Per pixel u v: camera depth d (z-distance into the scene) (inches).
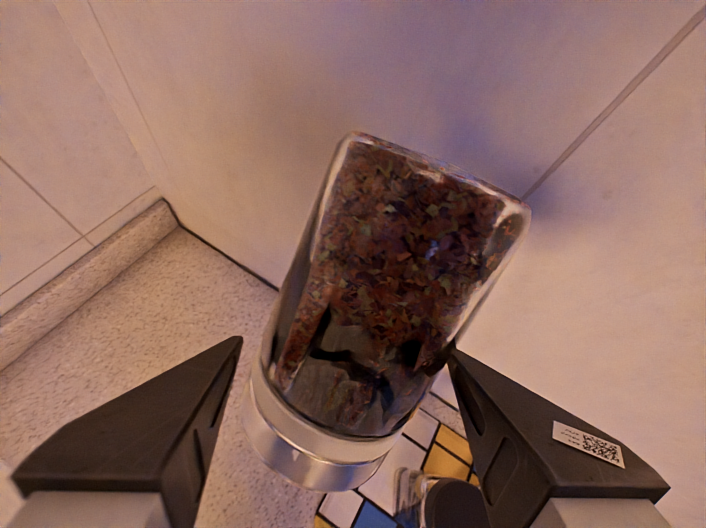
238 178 10.55
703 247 4.57
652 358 6.55
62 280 13.43
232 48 6.64
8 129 9.62
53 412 12.74
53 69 9.77
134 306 15.25
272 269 15.21
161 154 12.52
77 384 13.34
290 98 6.78
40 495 2.22
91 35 9.14
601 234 5.24
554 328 7.50
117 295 15.39
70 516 2.13
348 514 12.45
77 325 14.47
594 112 4.12
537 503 2.66
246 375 14.47
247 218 12.49
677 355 6.16
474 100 4.81
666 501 10.66
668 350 6.19
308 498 12.58
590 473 2.60
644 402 7.67
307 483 4.06
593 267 5.77
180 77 8.31
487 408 3.52
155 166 13.79
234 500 12.21
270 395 4.05
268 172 9.31
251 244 14.32
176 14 6.80
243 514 12.05
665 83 3.58
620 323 6.35
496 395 3.60
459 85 4.77
